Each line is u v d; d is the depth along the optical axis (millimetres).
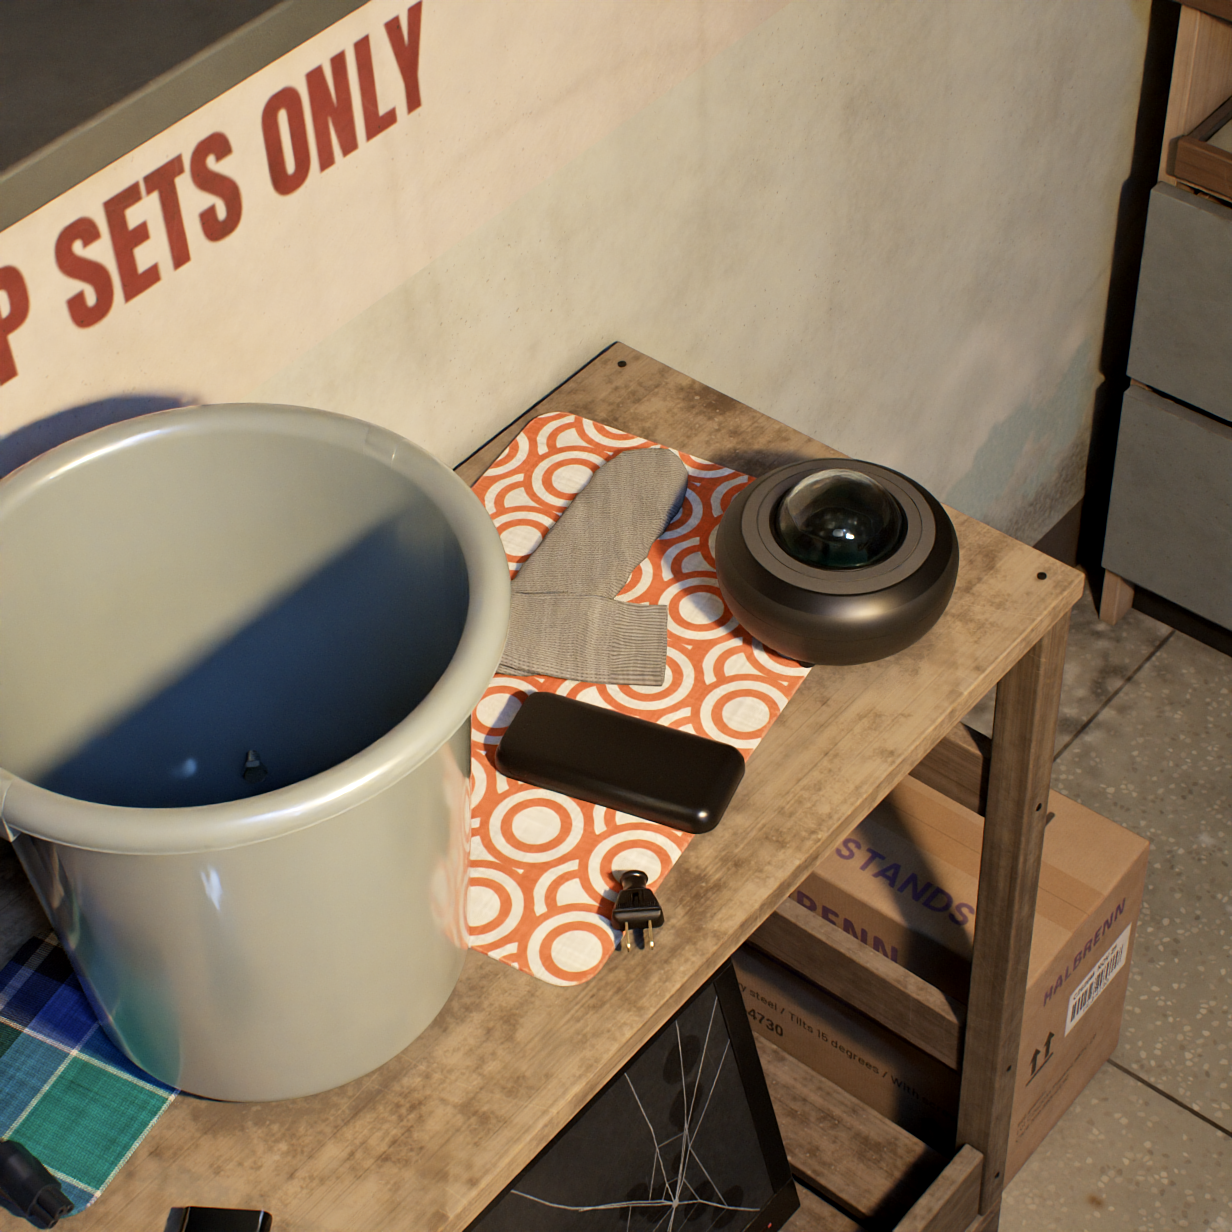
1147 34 2195
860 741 1459
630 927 1359
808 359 1970
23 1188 1249
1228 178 2122
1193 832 2374
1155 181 2350
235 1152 1281
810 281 1918
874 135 1896
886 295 2026
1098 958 2033
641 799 1414
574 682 1499
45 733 1298
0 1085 1313
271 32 1310
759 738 1460
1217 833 2372
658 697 1487
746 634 1521
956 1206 1965
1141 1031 2218
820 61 1788
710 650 1513
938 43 1911
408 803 1163
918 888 1985
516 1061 1312
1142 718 2479
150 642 1335
